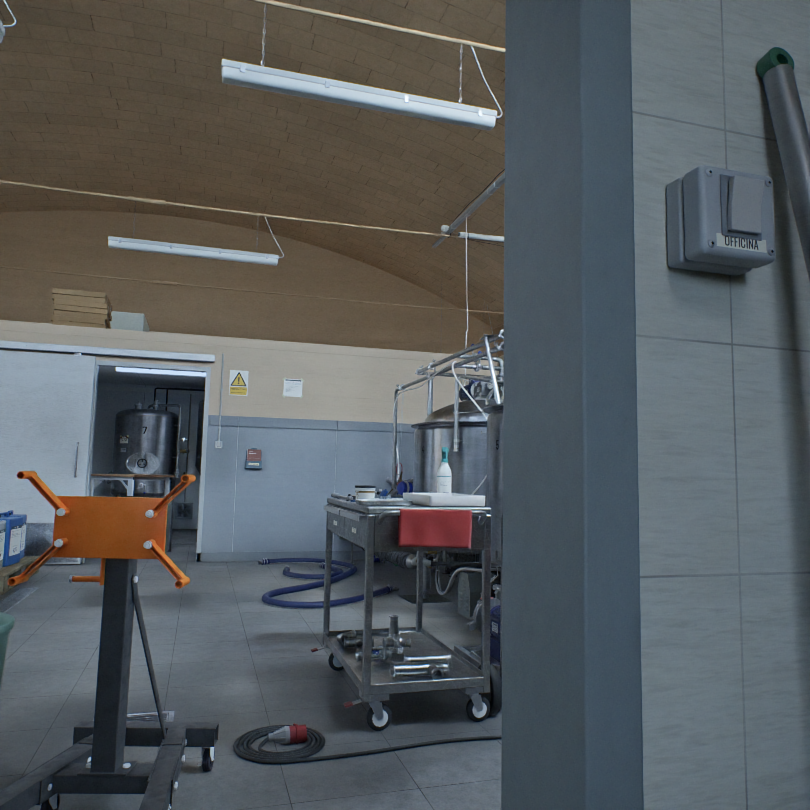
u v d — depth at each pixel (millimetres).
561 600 564
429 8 5910
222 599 5129
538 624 599
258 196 10427
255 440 7473
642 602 548
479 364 5488
